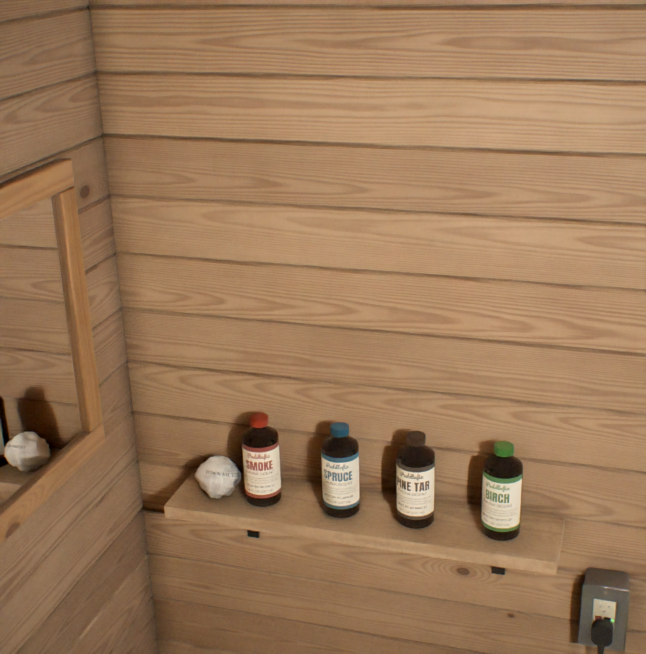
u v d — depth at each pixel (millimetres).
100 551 1712
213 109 1536
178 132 1566
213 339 1682
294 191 1546
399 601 1765
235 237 1602
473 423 1601
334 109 1482
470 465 1629
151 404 1765
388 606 1776
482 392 1577
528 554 1519
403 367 1601
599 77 1362
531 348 1528
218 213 1596
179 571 1883
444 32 1399
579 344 1504
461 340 1557
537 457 1590
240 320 1656
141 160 1601
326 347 1627
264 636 1881
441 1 1385
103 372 1670
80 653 1677
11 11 1349
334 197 1531
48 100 1450
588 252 1451
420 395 1610
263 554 1813
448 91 1426
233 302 1645
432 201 1490
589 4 1334
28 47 1393
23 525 1482
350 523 1608
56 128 1476
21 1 1369
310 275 1589
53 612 1587
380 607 1782
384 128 1471
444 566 1713
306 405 1676
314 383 1657
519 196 1450
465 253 1504
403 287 1551
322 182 1528
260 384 1687
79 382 1578
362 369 1623
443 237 1505
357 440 1674
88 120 1558
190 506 1666
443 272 1524
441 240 1507
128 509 1798
